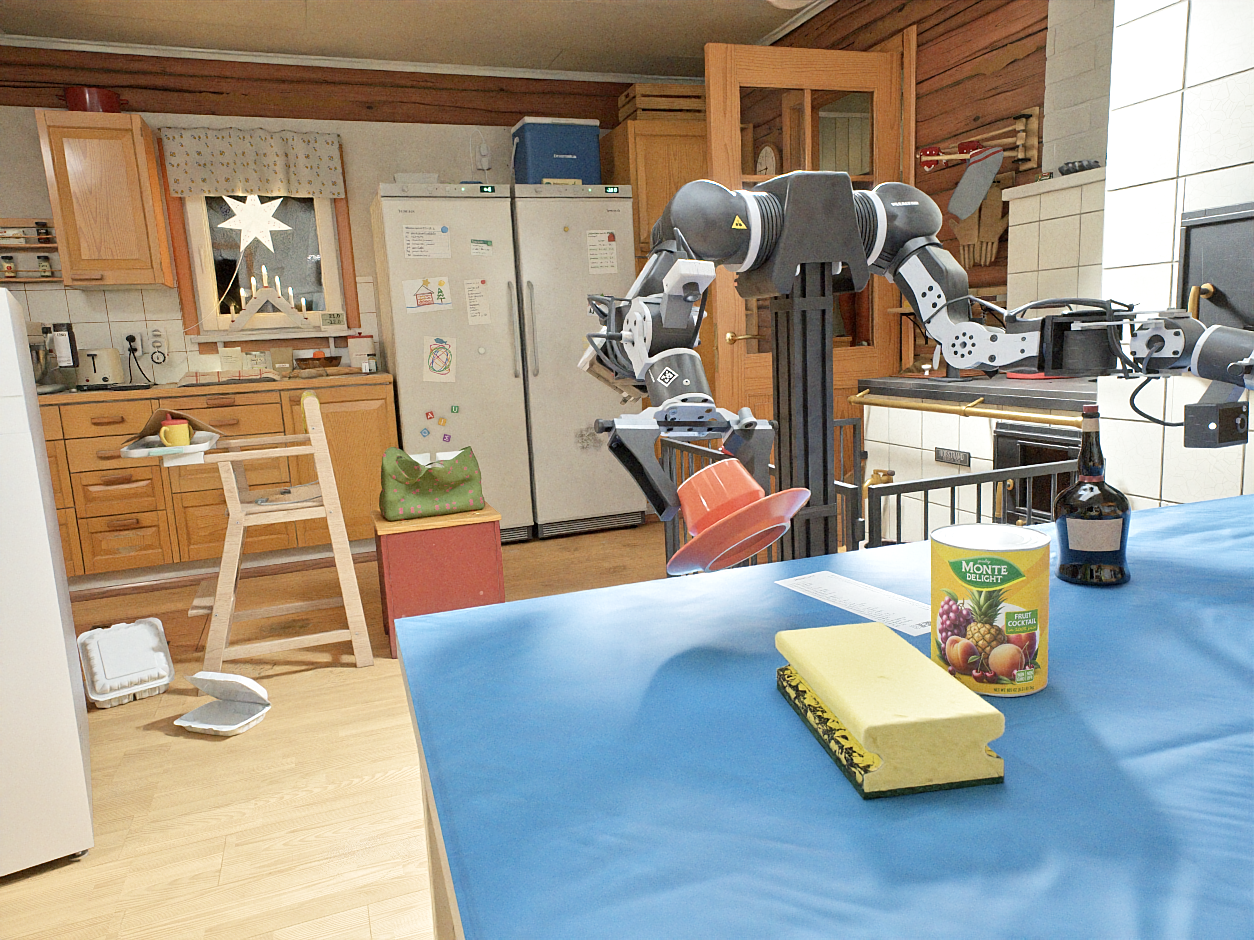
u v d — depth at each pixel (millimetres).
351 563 2807
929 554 935
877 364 3625
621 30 4177
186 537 3907
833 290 1230
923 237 1175
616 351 872
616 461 4477
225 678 2451
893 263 1193
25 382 1846
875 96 3459
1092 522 791
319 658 2970
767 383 3459
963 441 2360
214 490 3919
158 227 3999
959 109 3224
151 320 4261
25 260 4059
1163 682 597
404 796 2045
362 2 3689
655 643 714
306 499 2773
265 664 2944
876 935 368
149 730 2488
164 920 1662
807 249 1123
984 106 3113
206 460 2622
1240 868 403
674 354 792
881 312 3598
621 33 4218
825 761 511
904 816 452
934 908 383
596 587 3609
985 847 424
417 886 1711
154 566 3936
